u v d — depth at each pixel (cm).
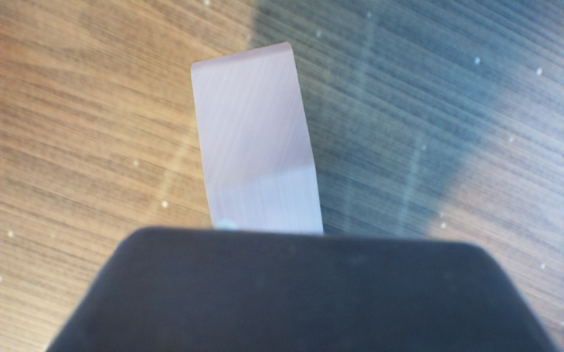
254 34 11.5
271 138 8.2
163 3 11.1
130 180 12.0
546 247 13.7
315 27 11.6
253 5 11.3
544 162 13.1
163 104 11.6
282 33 11.5
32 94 11.3
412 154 12.6
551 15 12.1
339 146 12.3
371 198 12.8
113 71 11.3
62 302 12.5
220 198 8.0
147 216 12.2
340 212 12.8
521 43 12.2
